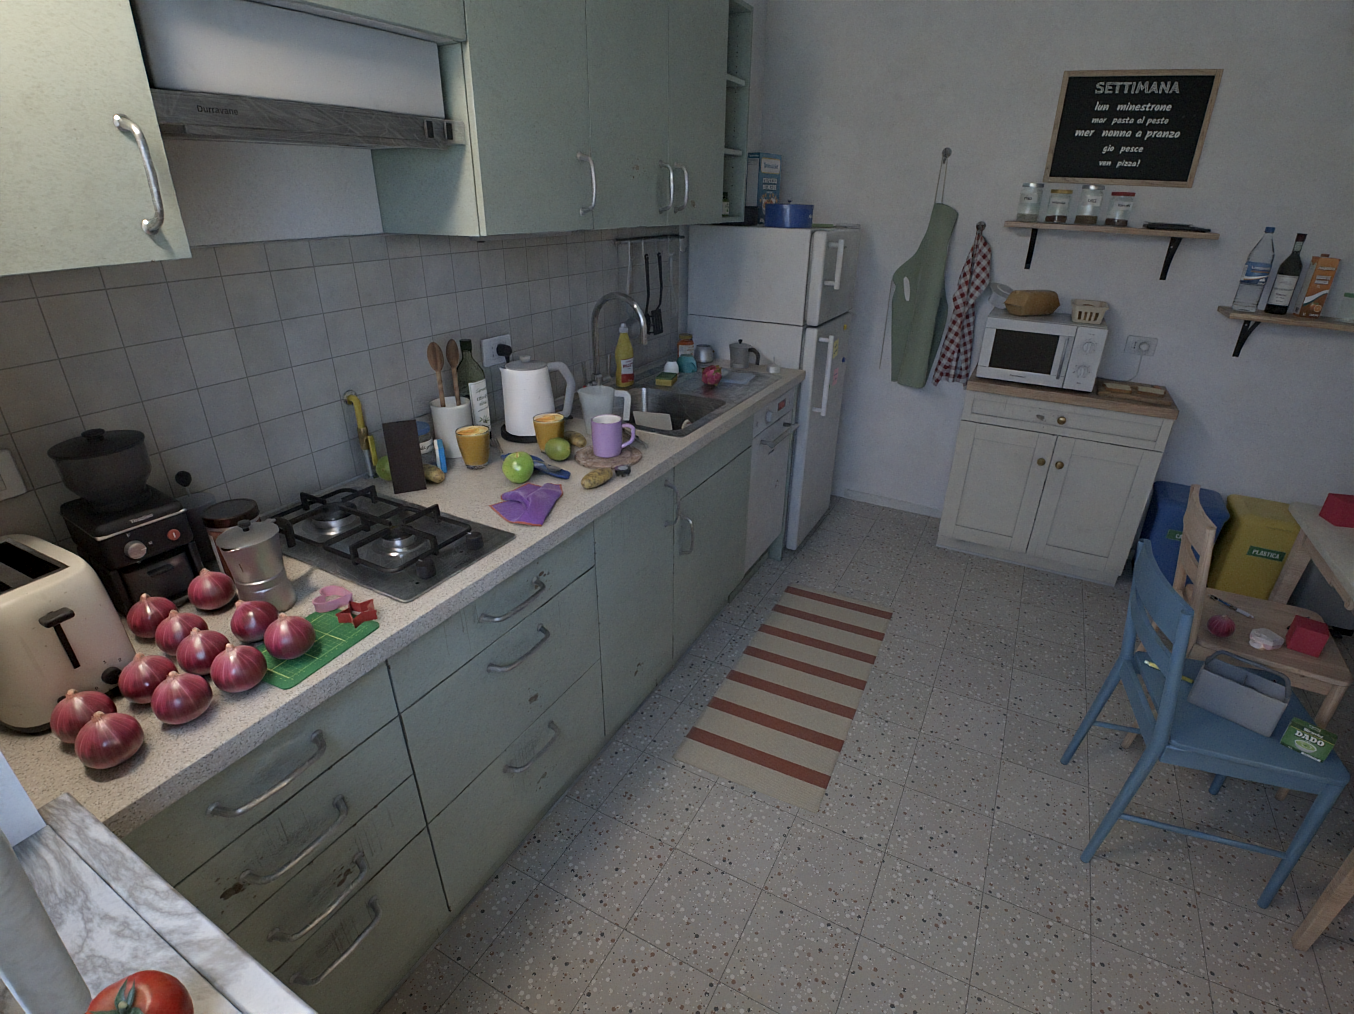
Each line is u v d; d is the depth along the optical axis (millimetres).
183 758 800
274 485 1425
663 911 1559
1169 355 2785
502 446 1831
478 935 1494
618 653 1829
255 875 923
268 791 888
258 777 915
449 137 1282
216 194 1199
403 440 1494
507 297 1934
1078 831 1769
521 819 1565
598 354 2216
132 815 740
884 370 3392
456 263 1737
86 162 779
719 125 2181
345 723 1036
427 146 1253
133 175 826
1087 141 2622
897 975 1428
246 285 1279
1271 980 1398
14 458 1012
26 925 187
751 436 2389
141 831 781
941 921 1541
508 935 1497
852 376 3483
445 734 1257
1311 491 2718
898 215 3081
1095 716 1876
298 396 1430
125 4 772
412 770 1206
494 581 1243
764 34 3026
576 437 1815
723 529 2342
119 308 1098
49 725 824
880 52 2855
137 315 1125
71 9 728
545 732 1578
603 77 1611
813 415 2875
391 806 1166
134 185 830
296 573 1204
